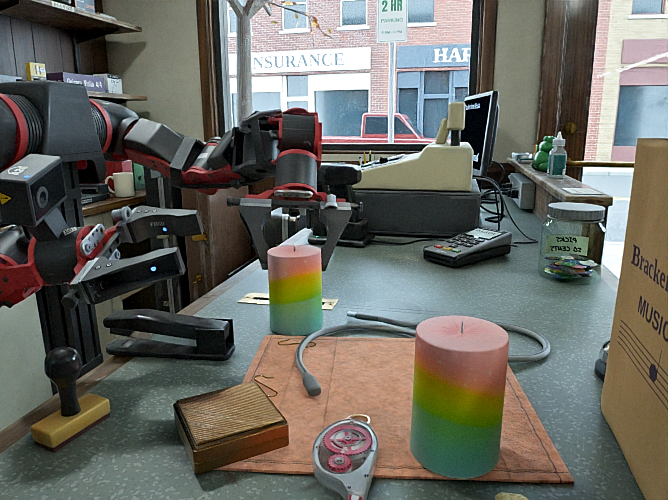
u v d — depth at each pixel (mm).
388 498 338
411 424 379
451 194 1092
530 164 1589
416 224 1127
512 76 1964
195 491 345
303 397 463
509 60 1952
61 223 490
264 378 498
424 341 345
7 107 616
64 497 338
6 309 1473
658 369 319
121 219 531
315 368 518
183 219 521
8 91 673
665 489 292
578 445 390
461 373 331
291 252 605
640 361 350
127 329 552
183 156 842
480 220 1336
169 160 836
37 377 1601
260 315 674
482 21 1942
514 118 2000
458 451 345
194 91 2305
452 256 877
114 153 843
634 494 335
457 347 333
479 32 1956
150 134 831
